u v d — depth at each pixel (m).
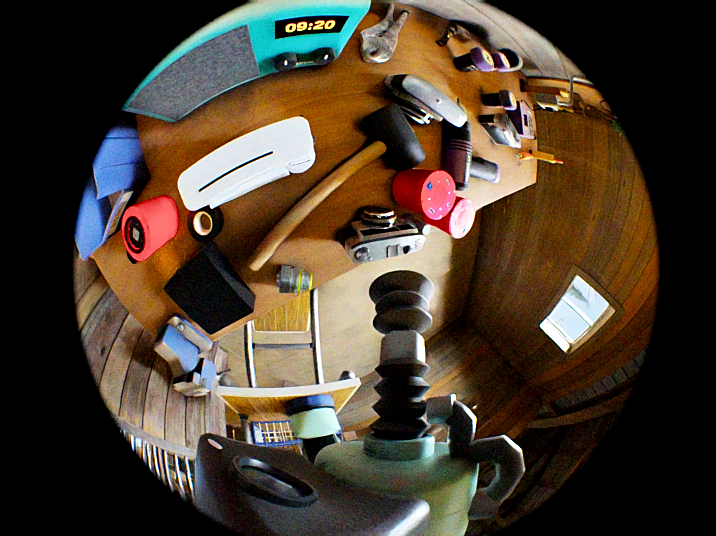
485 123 0.224
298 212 0.205
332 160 0.210
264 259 0.222
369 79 0.145
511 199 1.240
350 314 1.720
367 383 2.741
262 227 0.220
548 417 0.967
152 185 0.081
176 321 0.190
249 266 0.218
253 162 0.091
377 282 0.057
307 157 0.109
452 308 2.782
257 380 1.766
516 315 1.739
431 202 0.221
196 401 0.537
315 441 0.291
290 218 0.206
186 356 0.190
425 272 1.858
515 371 1.885
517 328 1.760
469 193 0.349
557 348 1.012
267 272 0.261
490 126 0.223
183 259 0.171
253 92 0.100
